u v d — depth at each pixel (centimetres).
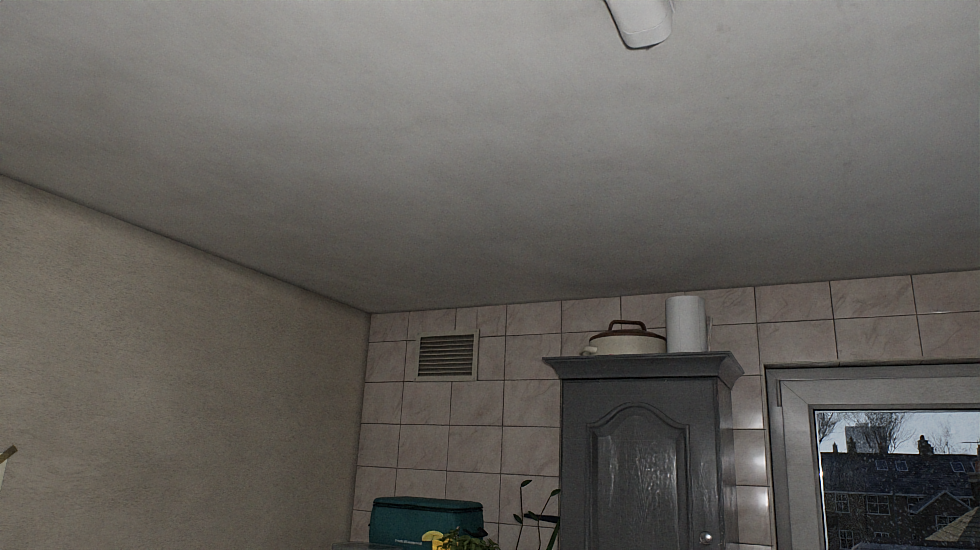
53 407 142.8
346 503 229.8
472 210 145.2
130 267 163.0
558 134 110.4
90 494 148.4
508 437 213.9
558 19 81.9
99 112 109.7
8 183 138.3
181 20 85.2
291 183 135.3
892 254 159.8
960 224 139.2
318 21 84.4
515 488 208.0
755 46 85.0
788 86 93.3
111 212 156.7
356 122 109.5
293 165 126.8
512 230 156.3
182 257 177.4
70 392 146.5
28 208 141.7
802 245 156.7
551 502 201.6
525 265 182.8
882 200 129.4
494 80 95.7
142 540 158.9
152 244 169.3
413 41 87.6
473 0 79.3
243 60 93.5
